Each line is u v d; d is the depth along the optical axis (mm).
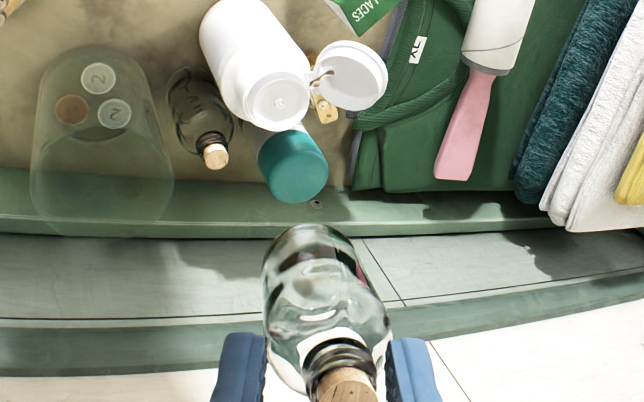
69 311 331
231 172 503
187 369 331
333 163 554
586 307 544
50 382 280
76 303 339
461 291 510
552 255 621
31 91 388
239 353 151
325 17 486
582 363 471
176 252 423
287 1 464
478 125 524
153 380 314
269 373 355
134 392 301
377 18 405
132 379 308
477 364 431
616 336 522
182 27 429
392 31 520
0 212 354
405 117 536
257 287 424
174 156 469
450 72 543
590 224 548
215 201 470
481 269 552
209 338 353
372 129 526
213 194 477
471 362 431
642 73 504
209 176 493
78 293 347
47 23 376
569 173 537
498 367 435
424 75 529
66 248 377
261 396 153
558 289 551
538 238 645
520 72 583
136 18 409
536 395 419
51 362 287
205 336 353
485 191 664
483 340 459
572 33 561
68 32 387
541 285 561
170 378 321
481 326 468
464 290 513
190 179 485
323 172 419
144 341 329
